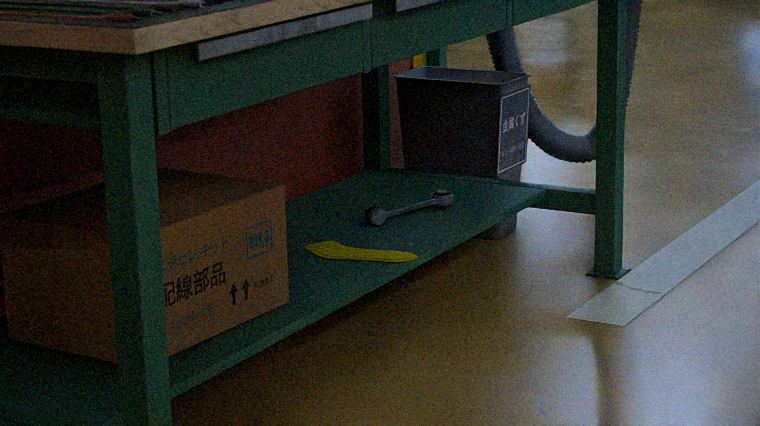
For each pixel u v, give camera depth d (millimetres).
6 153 2811
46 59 2037
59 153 2934
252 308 2715
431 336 3183
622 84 3455
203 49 2045
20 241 2574
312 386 2925
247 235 2678
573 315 3286
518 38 7161
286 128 3597
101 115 2005
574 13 7950
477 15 2801
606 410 2776
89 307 2519
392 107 4018
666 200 4212
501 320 3271
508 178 3853
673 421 2720
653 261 3655
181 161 3264
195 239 2560
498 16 2876
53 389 2412
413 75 3960
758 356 3025
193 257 2561
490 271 3614
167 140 3215
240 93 2188
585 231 3930
